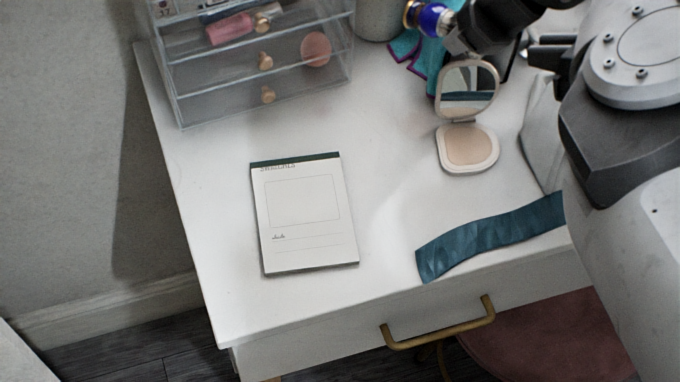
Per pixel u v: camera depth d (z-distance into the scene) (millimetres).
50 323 1513
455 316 928
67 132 1077
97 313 1529
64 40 936
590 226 380
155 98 917
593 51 395
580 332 1090
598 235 373
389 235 833
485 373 1563
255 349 835
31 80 977
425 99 907
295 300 804
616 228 361
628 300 348
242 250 830
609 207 368
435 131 888
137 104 1069
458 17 711
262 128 896
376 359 1581
